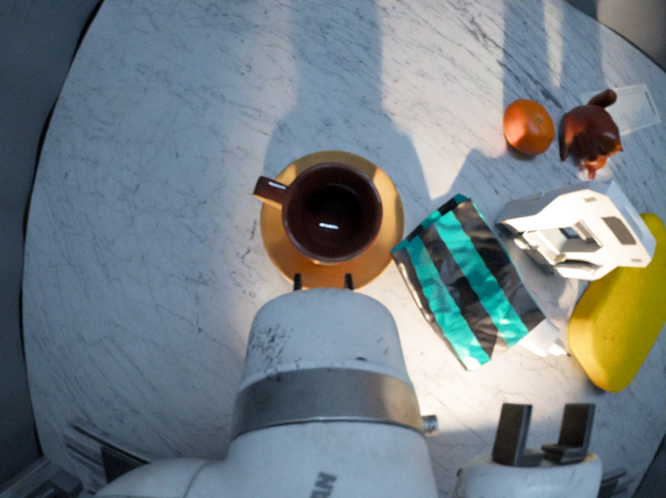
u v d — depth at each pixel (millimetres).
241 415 104
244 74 273
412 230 273
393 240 262
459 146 274
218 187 272
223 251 272
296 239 196
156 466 86
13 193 243
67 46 256
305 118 274
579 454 91
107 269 271
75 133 271
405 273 251
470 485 93
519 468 87
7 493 154
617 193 145
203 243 272
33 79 219
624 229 151
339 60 274
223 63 273
